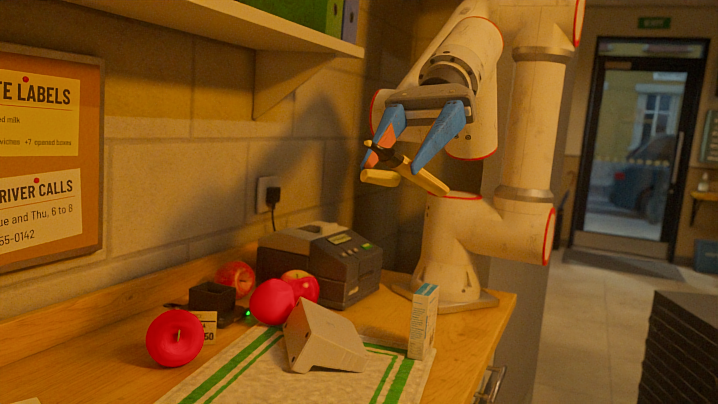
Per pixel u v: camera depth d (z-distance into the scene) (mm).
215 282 1111
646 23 5908
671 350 1923
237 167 1277
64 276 885
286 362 859
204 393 749
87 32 866
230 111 1226
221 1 794
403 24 2176
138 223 1016
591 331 3788
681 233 5999
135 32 953
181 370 817
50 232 829
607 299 4554
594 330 3812
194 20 900
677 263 6040
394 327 1050
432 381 846
